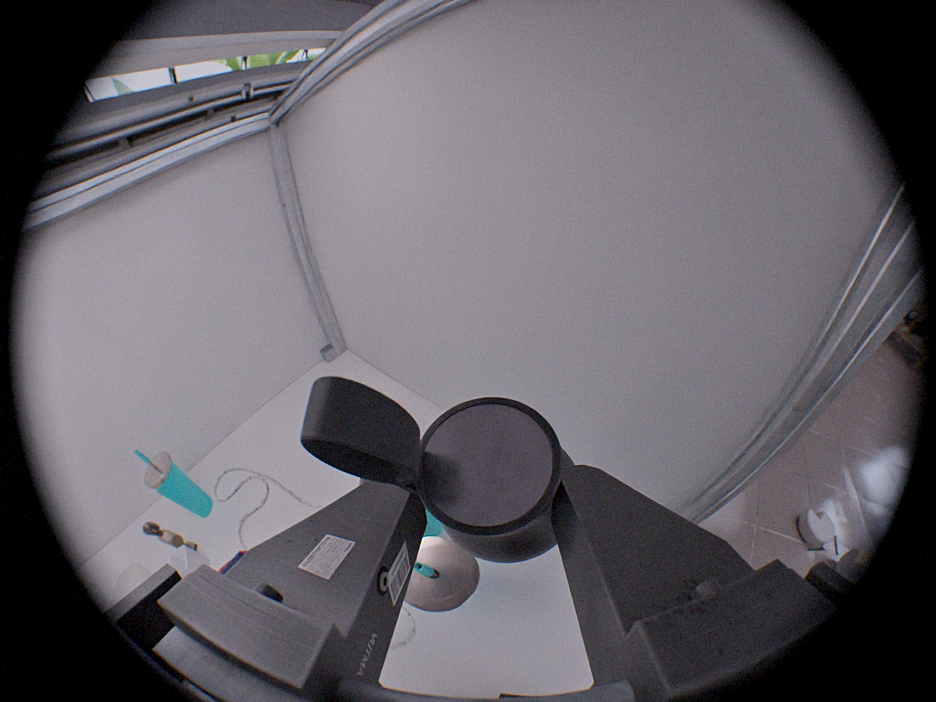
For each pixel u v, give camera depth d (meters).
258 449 0.581
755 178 0.120
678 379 0.268
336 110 0.353
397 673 0.205
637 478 0.388
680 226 0.194
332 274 0.673
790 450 0.851
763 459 0.182
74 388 0.209
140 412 0.360
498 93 0.219
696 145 0.142
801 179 0.089
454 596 0.216
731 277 0.179
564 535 0.073
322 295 0.756
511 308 0.377
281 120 0.444
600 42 0.131
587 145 0.207
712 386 0.239
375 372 0.789
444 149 0.299
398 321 0.579
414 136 0.310
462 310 0.440
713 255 0.183
